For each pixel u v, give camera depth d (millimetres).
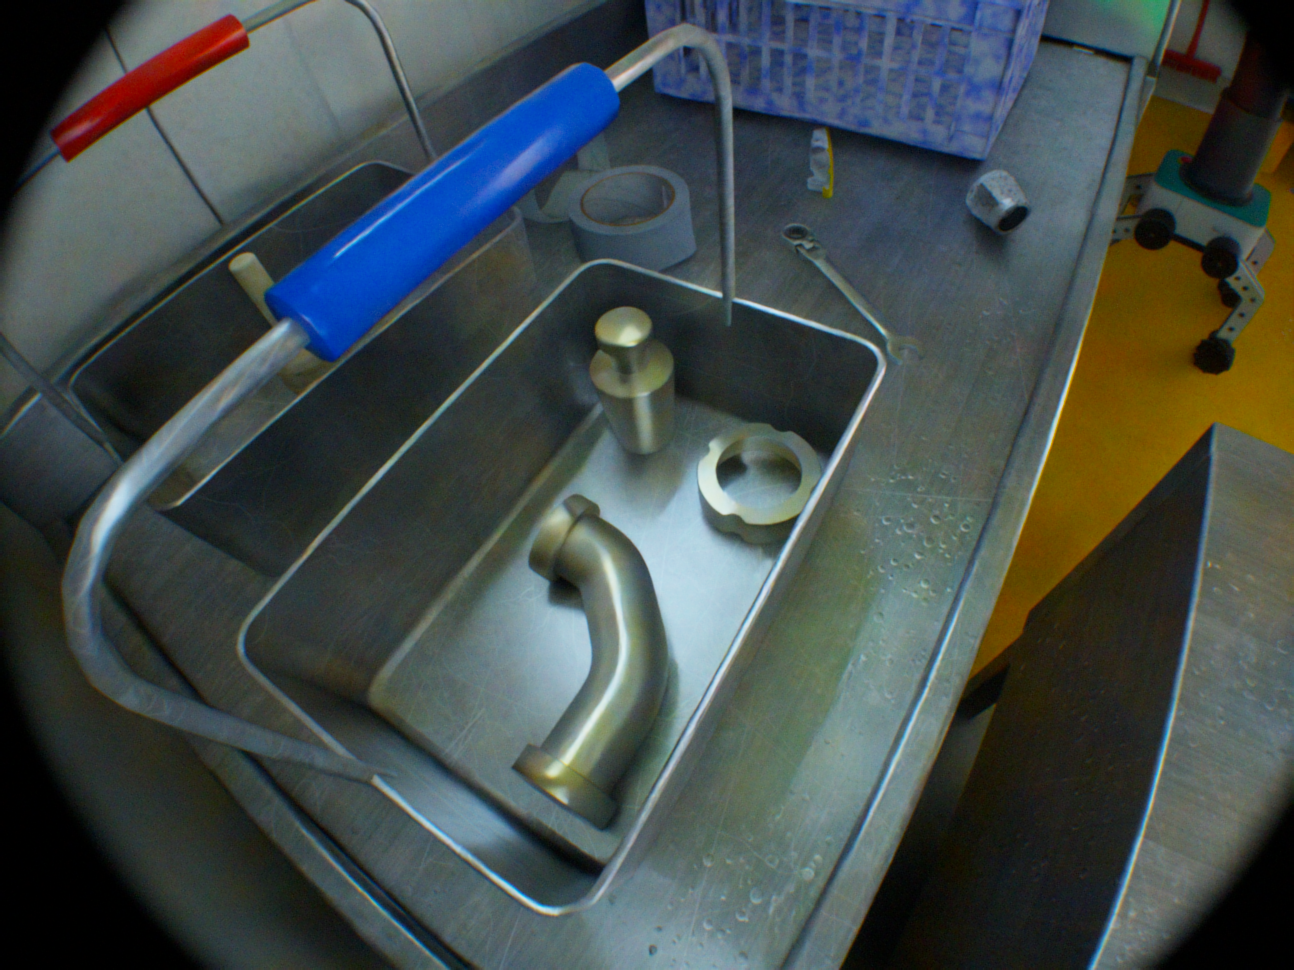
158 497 328
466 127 639
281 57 510
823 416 389
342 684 321
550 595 372
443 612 371
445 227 151
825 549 380
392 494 316
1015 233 544
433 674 349
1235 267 1304
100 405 399
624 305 412
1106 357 1573
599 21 730
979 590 342
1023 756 496
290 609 282
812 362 360
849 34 806
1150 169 2081
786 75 650
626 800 303
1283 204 1938
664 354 383
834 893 264
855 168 623
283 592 275
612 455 429
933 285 510
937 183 598
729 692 292
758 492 402
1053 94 700
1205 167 1303
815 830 292
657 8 663
